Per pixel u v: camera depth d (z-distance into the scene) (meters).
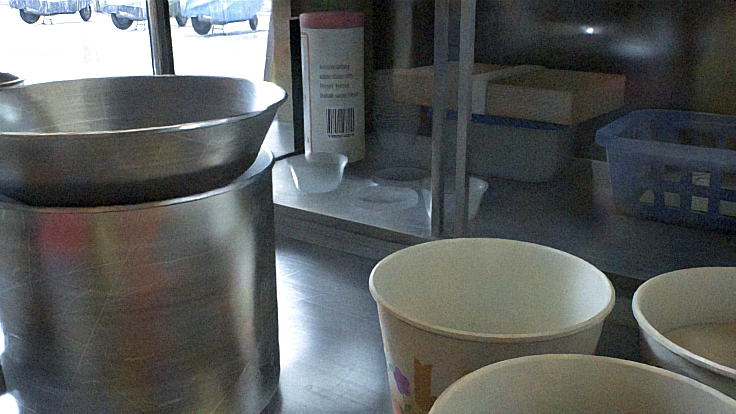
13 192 0.322
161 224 0.320
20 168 0.307
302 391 0.418
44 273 0.321
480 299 0.435
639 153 0.634
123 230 0.315
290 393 0.417
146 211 0.316
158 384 0.342
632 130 0.732
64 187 0.311
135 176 0.312
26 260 0.322
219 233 0.339
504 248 0.427
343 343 0.472
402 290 0.414
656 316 0.376
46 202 0.320
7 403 0.410
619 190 0.663
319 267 0.591
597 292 0.379
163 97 0.444
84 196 0.314
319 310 0.517
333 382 0.427
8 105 0.400
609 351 0.459
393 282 0.406
